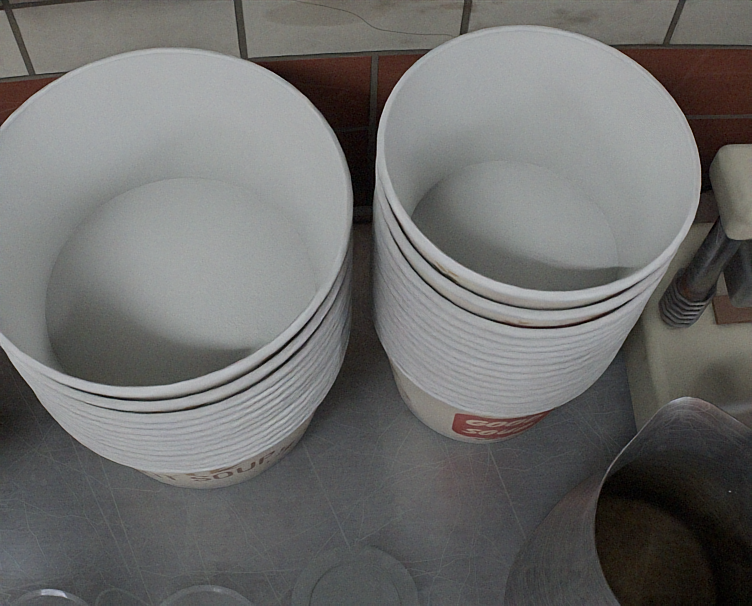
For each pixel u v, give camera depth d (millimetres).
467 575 468
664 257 331
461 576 468
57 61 457
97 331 415
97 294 423
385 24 456
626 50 483
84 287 424
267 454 442
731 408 452
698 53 488
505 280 407
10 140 378
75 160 414
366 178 571
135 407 340
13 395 501
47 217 415
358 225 548
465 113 403
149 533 473
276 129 405
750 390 455
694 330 468
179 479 447
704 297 442
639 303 356
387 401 506
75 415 365
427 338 382
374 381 510
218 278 427
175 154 436
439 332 376
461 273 327
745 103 529
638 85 370
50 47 448
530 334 349
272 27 452
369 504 483
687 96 520
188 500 481
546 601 381
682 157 358
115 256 431
